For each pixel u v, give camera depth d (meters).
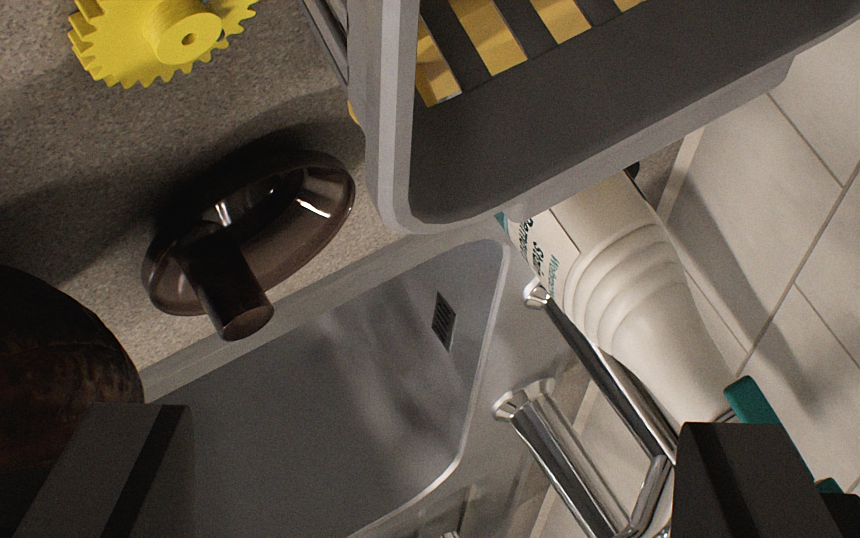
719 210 0.952
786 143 0.854
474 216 0.484
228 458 1.240
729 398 0.637
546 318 1.055
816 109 0.815
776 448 0.111
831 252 0.863
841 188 0.827
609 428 1.268
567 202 0.681
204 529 1.215
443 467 1.227
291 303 0.814
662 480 0.932
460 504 1.342
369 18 0.381
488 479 1.300
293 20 0.614
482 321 1.017
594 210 0.677
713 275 0.996
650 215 0.682
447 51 0.504
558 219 0.684
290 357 1.279
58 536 0.094
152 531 0.103
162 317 0.755
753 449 0.111
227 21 0.572
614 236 0.673
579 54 0.508
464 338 1.063
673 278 0.680
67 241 0.654
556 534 1.510
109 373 0.584
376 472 1.246
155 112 0.613
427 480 1.236
